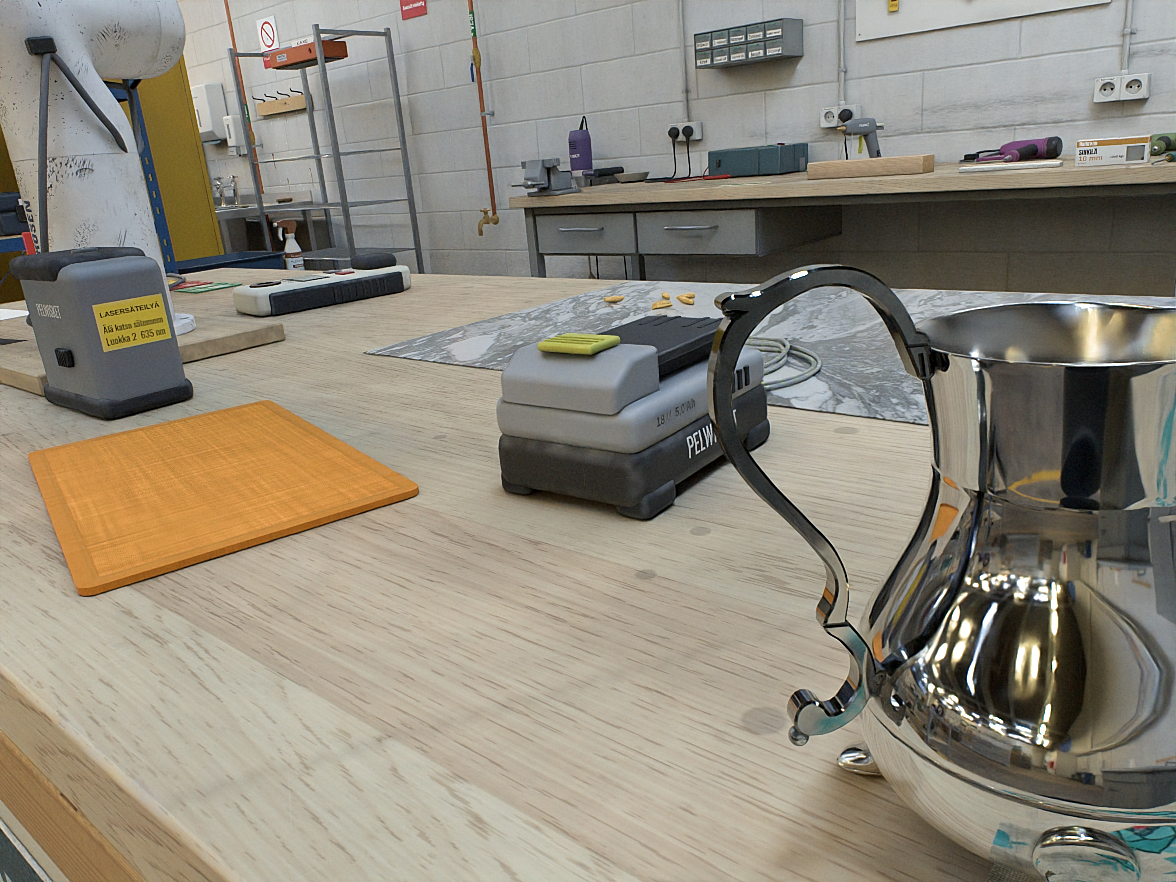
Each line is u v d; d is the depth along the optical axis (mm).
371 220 5131
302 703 249
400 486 400
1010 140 2862
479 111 4338
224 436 505
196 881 206
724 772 207
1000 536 142
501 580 310
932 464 159
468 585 309
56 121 698
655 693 239
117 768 229
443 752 222
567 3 3824
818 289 813
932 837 182
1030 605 139
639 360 344
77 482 447
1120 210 2720
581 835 191
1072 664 135
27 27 670
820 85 3212
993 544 143
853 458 395
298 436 491
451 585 310
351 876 186
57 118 698
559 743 222
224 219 4908
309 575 328
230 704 251
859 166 2549
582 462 353
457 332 764
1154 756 129
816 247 3399
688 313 756
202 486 424
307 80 5052
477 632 278
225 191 6086
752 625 267
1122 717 131
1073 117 2731
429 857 189
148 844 225
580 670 252
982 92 2876
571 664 256
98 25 712
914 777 152
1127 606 133
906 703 152
